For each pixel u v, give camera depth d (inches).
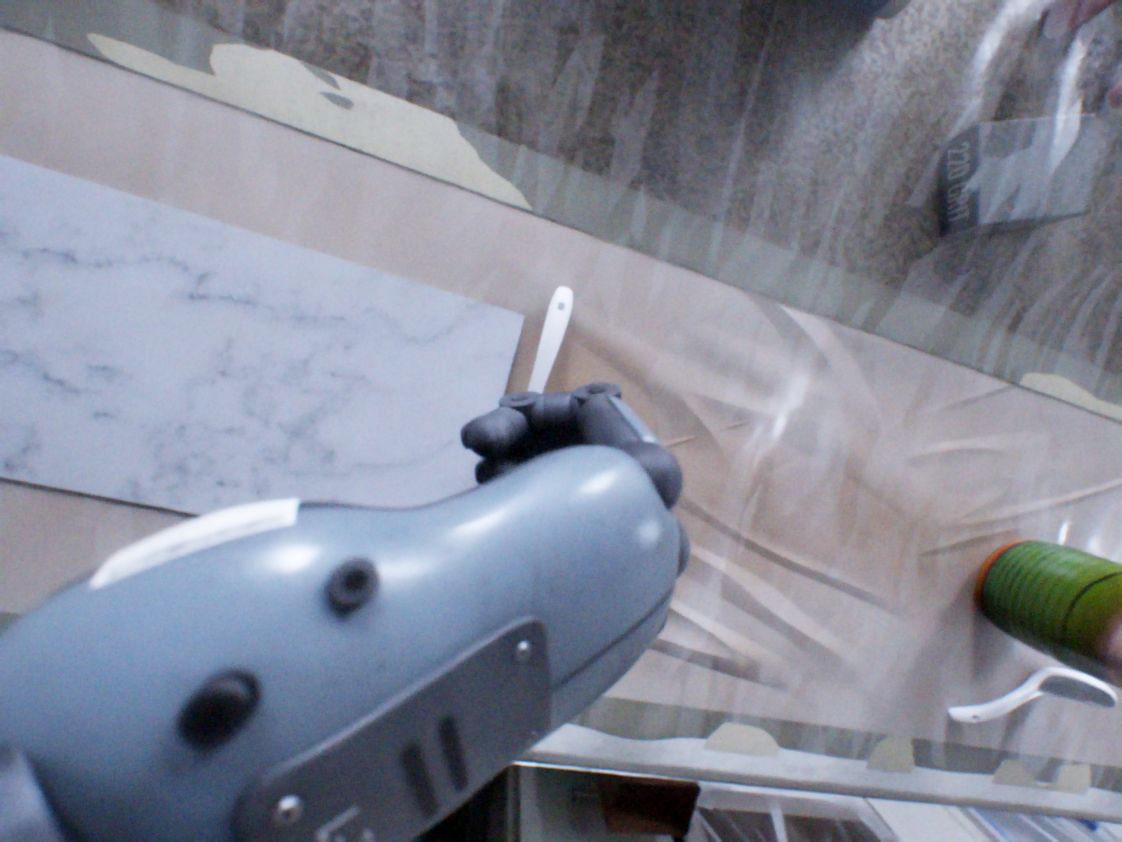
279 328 8.94
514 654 2.24
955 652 13.10
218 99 8.28
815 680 12.39
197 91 8.21
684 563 3.63
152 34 7.98
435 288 9.32
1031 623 11.29
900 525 12.15
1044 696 13.95
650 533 2.92
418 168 8.99
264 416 9.12
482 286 9.51
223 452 9.08
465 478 9.97
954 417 11.95
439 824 44.45
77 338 8.40
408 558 2.07
